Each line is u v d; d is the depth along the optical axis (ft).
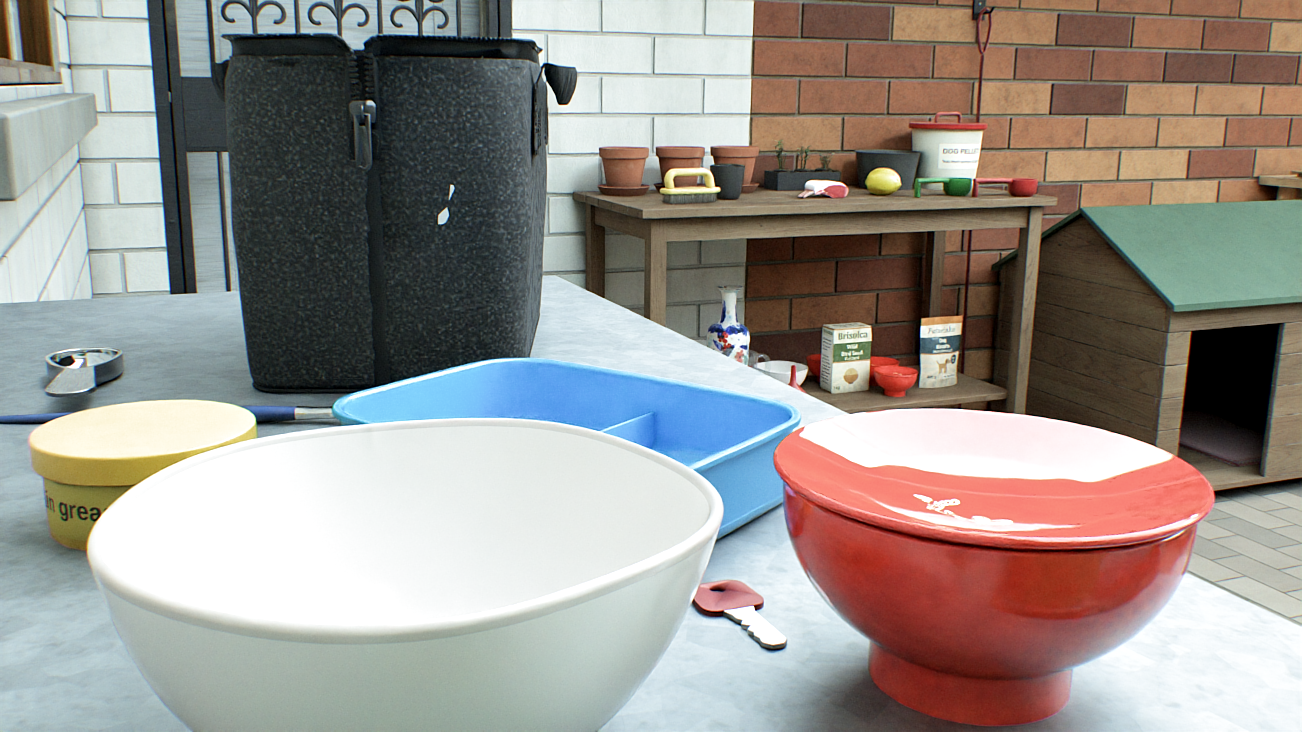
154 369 2.393
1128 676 1.179
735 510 1.521
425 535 1.205
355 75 2.020
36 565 1.419
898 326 12.148
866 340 10.908
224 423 1.568
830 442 1.228
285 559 1.140
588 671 0.847
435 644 0.762
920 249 12.051
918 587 0.985
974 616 0.976
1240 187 13.531
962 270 12.304
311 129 2.088
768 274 11.445
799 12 10.992
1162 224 11.150
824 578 1.067
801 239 11.502
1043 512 1.103
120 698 1.115
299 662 0.763
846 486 1.129
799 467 1.134
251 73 2.083
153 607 0.797
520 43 2.160
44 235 5.671
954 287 12.335
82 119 6.237
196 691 0.812
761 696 1.132
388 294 2.171
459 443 1.221
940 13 11.557
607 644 0.850
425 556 1.198
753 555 1.474
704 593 1.344
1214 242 11.096
